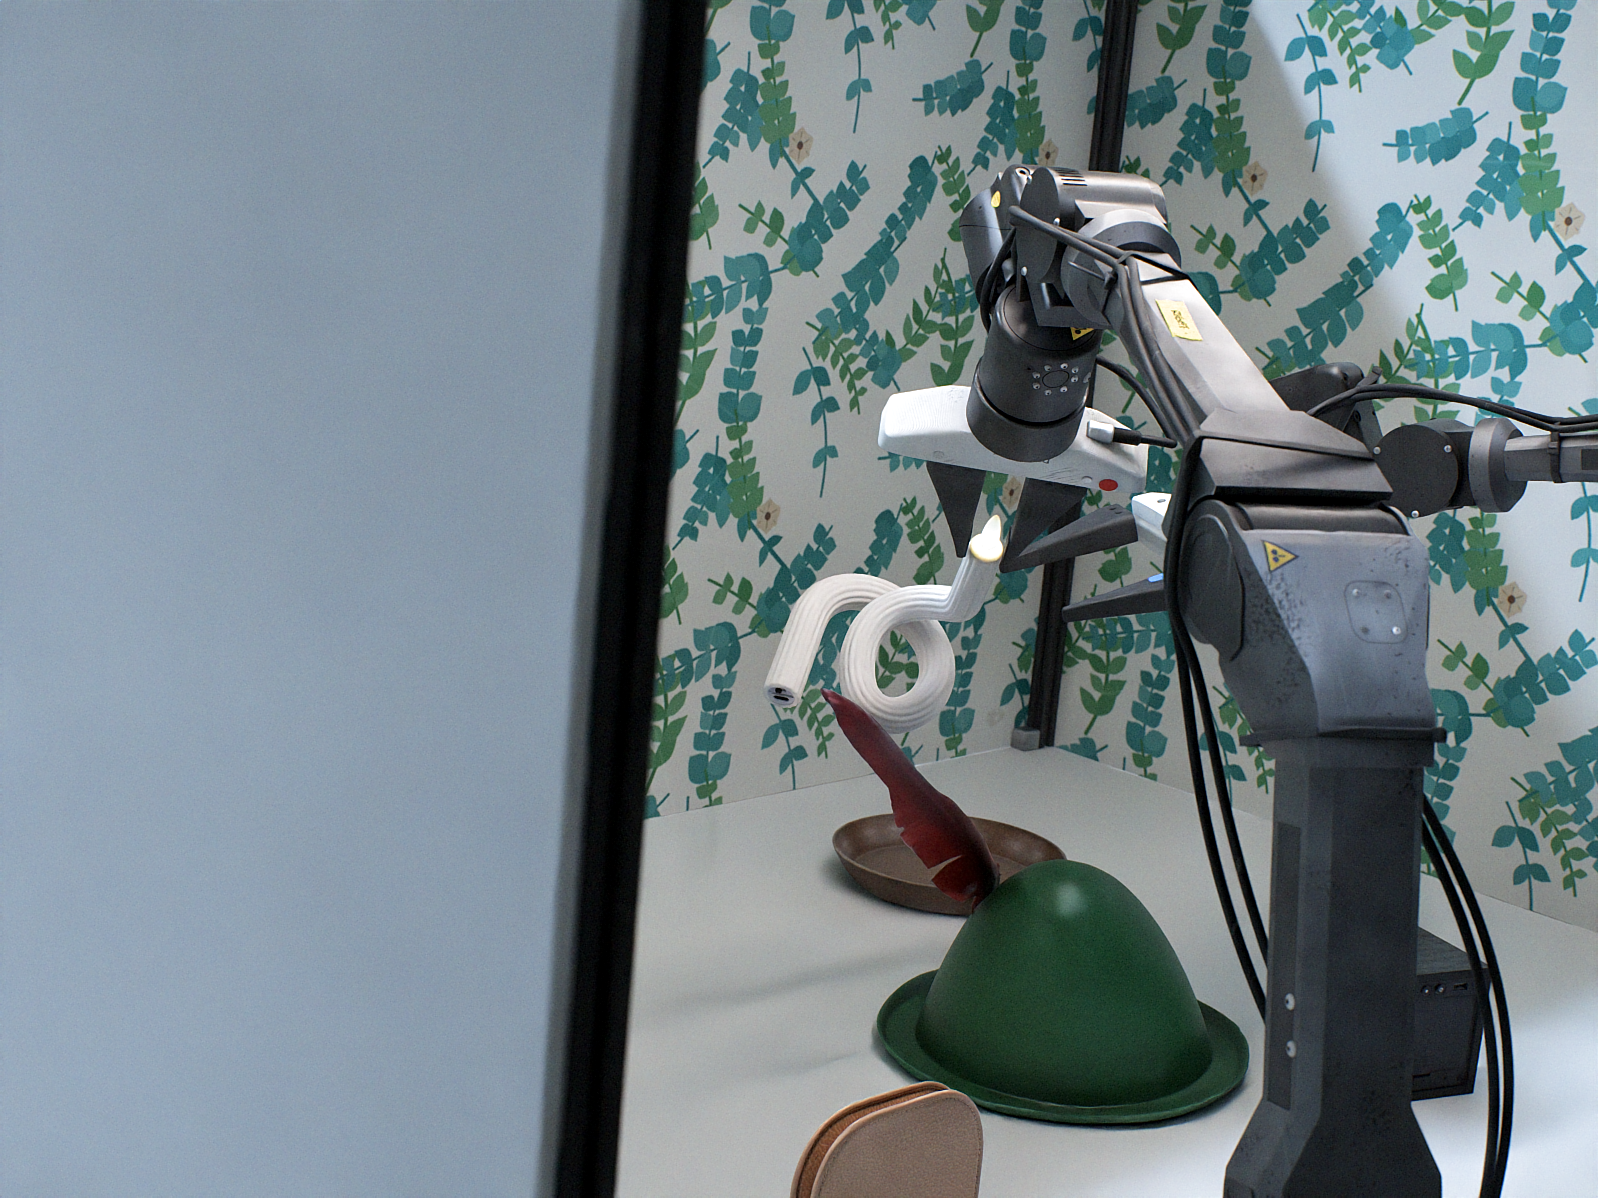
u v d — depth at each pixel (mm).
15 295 750
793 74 1969
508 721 598
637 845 605
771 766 2122
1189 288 1182
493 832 606
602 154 555
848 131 2023
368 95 615
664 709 2023
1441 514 2033
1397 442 1529
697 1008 1664
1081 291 1216
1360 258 2065
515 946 604
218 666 687
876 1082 1574
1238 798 2202
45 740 761
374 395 624
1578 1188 1511
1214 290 2171
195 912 708
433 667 617
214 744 693
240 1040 697
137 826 727
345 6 618
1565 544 1958
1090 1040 1553
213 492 681
